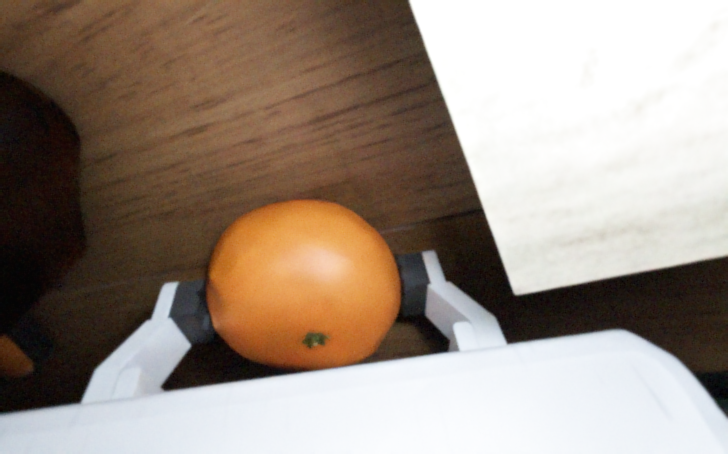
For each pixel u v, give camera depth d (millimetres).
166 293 134
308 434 90
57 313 226
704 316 157
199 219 161
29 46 122
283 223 118
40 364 238
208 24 110
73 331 238
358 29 106
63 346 252
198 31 112
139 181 152
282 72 116
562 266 65
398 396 95
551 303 164
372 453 86
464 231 146
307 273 114
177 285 136
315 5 103
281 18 107
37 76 128
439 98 115
